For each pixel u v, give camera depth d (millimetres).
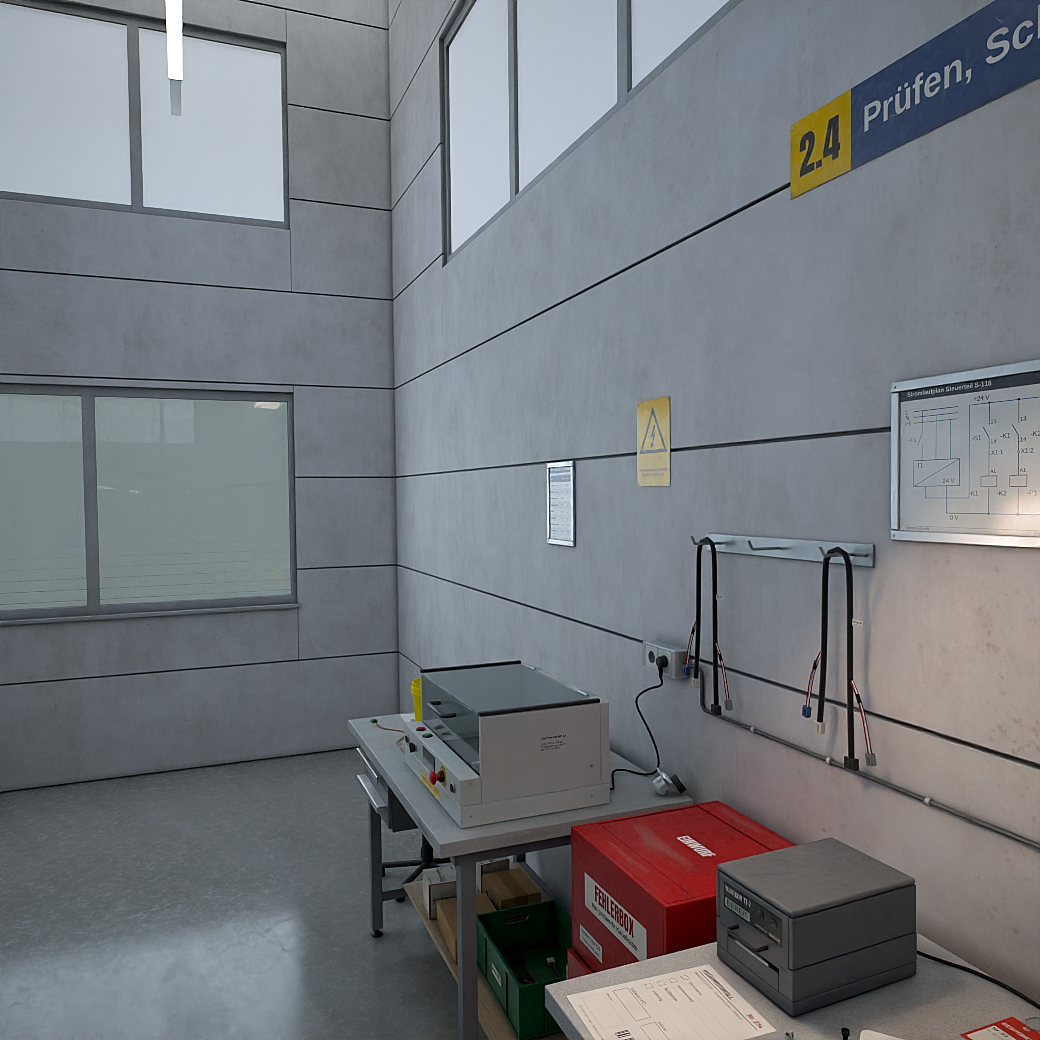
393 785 2624
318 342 5673
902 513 1733
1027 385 1471
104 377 5189
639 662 2769
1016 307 1493
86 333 5140
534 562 3584
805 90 1980
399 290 5672
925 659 1695
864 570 1842
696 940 1758
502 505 3929
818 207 1949
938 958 1579
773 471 2118
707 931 1768
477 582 4291
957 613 1622
